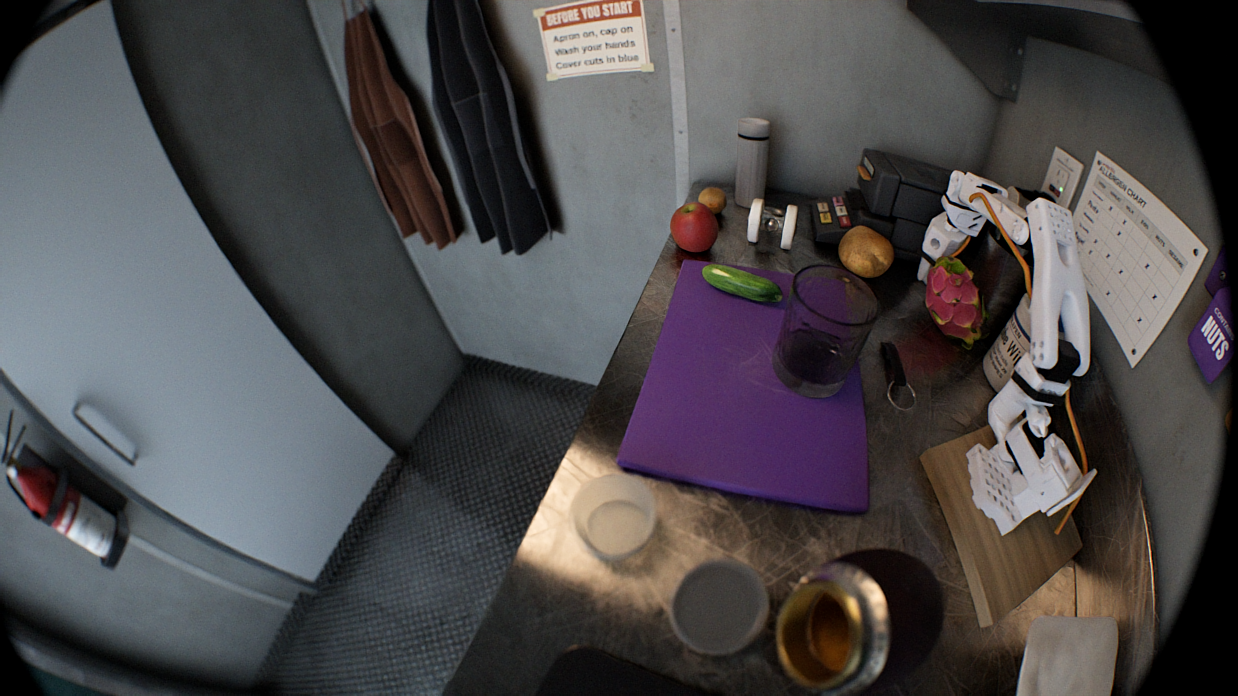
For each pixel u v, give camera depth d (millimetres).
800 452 276
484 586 1023
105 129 235
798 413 300
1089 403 151
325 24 615
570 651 200
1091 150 120
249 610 722
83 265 279
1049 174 207
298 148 755
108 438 365
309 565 950
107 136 246
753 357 352
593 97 635
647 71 558
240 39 456
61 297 236
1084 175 143
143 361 458
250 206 680
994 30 196
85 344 308
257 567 783
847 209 482
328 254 954
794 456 275
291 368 875
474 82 629
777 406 310
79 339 292
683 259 501
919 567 136
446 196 981
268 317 782
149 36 231
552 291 1114
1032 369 160
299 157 769
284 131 696
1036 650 71
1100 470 118
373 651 866
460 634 915
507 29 567
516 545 1112
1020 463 166
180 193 472
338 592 1013
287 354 857
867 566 147
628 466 305
